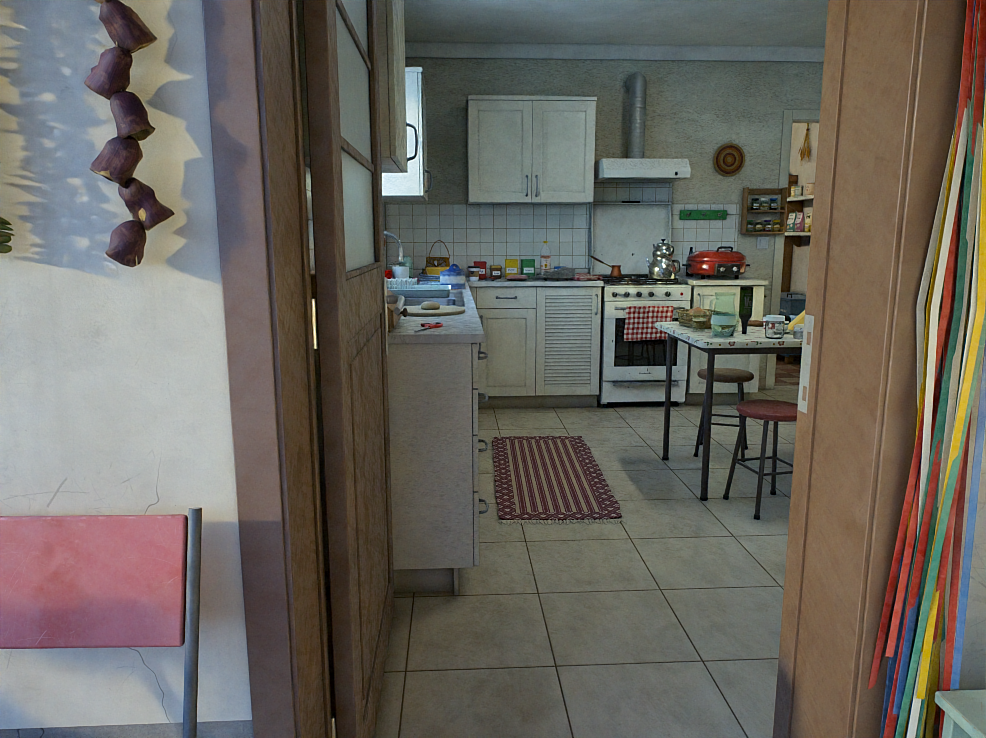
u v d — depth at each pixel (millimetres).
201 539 1078
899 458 1108
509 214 5356
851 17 1158
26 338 1012
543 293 4904
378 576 1896
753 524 3037
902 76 1029
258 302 1013
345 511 1351
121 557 990
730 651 2109
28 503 1054
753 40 5025
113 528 993
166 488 1061
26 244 989
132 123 911
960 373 1062
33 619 981
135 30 903
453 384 2311
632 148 5151
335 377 1305
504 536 2922
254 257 1001
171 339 1023
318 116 1223
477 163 4961
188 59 958
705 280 4958
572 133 4961
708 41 5048
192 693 975
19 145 966
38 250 991
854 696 1186
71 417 1035
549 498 3315
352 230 1598
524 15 4443
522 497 3331
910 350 1078
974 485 1071
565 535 2931
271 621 1100
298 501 1143
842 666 1209
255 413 1041
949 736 1110
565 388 5032
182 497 1065
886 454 1106
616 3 4218
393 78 2136
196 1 946
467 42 5057
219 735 1138
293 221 1132
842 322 1196
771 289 5575
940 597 1105
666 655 2090
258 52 959
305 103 2134
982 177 985
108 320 1013
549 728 1781
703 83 5270
